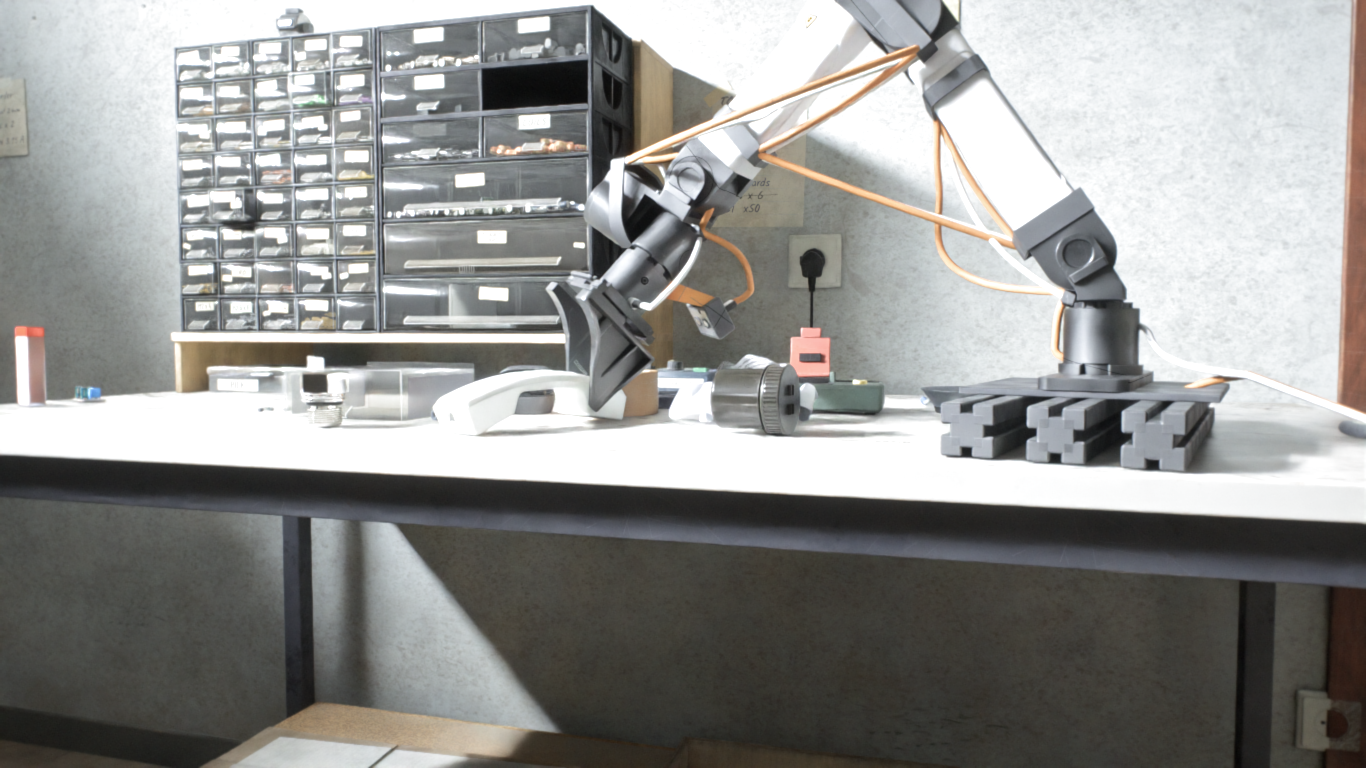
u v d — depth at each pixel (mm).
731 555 1520
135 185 1818
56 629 1931
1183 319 1319
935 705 1441
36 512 1930
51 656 1938
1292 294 1280
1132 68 1321
